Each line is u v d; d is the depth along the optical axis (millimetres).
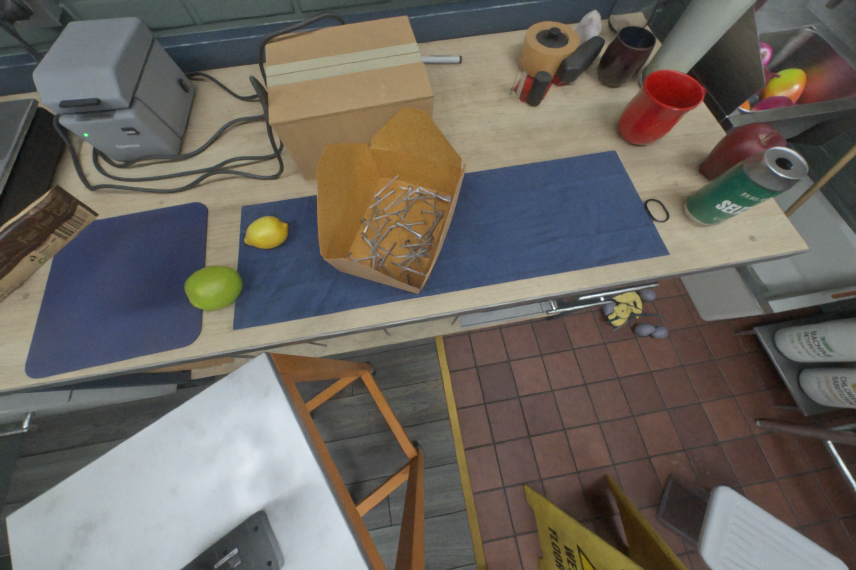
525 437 1148
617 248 453
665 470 1101
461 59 601
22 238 300
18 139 463
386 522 1056
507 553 1019
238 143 541
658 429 1151
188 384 1234
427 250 443
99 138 470
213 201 495
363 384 1225
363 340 1153
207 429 368
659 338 1247
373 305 425
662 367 1234
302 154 448
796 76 710
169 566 320
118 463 356
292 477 349
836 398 1005
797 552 837
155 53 494
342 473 1111
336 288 435
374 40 443
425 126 390
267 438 364
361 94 402
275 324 418
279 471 351
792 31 708
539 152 524
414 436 1153
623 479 1093
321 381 1231
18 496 1098
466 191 495
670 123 467
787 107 611
